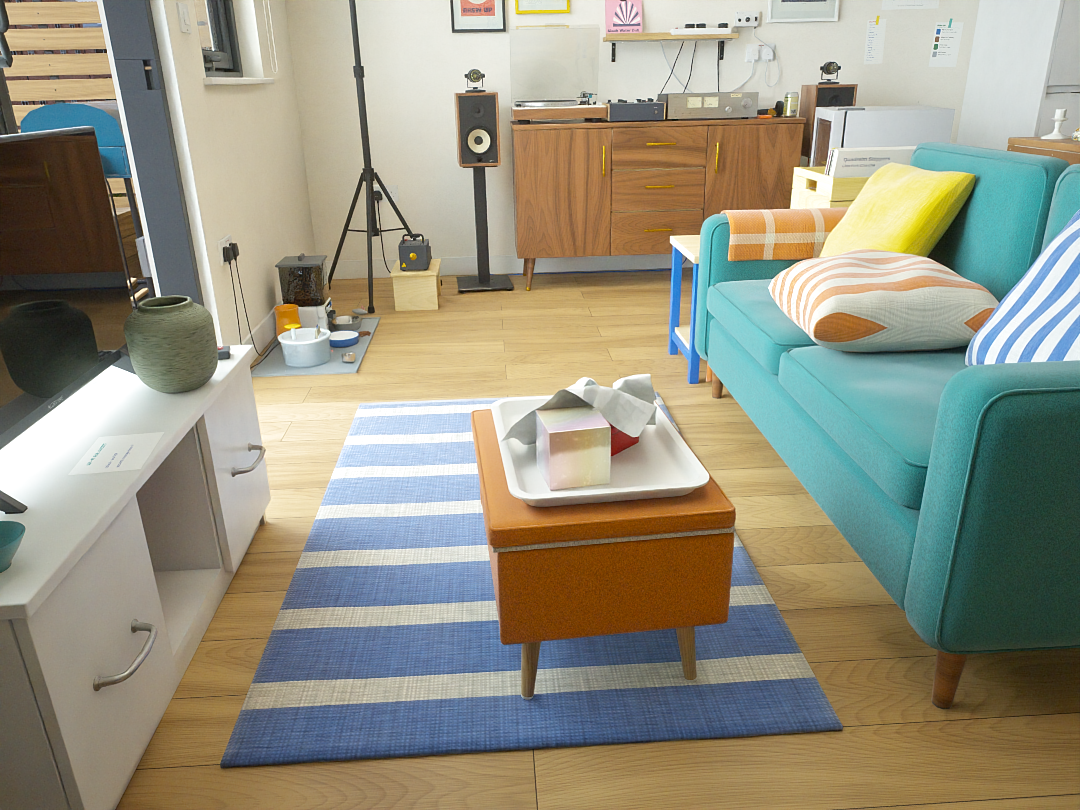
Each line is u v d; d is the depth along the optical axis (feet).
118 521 3.938
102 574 3.760
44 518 3.691
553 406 4.585
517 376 9.755
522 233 13.223
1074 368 3.804
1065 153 8.242
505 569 4.155
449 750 4.276
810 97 13.148
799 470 6.050
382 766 4.226
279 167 12.376
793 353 6.082
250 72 11.664
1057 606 4.072
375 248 14.709
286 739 4.369
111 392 5.209
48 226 4.493
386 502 6.835
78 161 4.851
